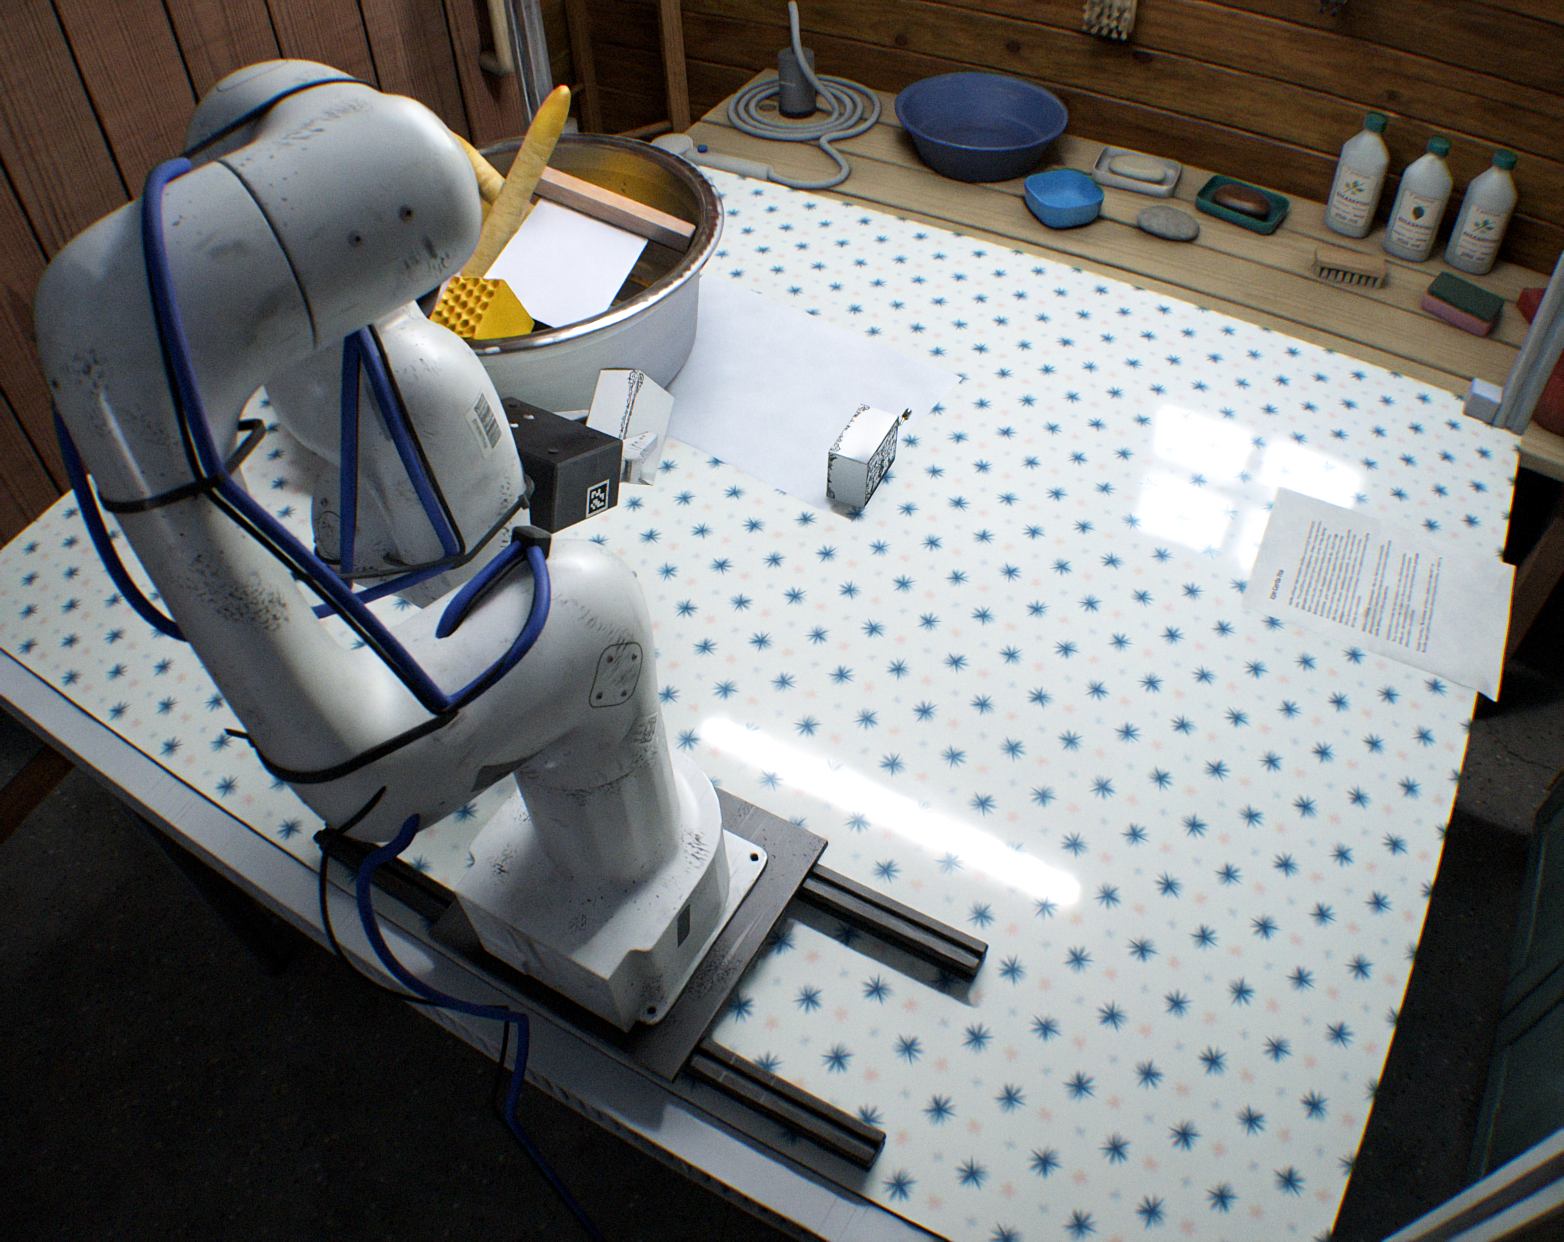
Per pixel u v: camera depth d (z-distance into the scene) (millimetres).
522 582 507
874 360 1094
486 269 1022
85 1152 1319
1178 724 820
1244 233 1619
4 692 877
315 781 450
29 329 1281
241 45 1295
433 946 732
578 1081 674
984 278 1177
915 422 1035
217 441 399
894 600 904
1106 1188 618
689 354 1109
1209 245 1599
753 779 805
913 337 1115
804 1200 625
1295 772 789
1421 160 1478
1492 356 1431
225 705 860
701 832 664
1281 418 1028
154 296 363
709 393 1071
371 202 402
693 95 2134
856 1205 622
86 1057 1402
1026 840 766
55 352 367
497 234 1010
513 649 472
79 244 369
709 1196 1294
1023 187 1705
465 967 723
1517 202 1524
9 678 887
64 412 381
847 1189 631
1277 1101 642
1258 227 1608
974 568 922
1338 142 1611
